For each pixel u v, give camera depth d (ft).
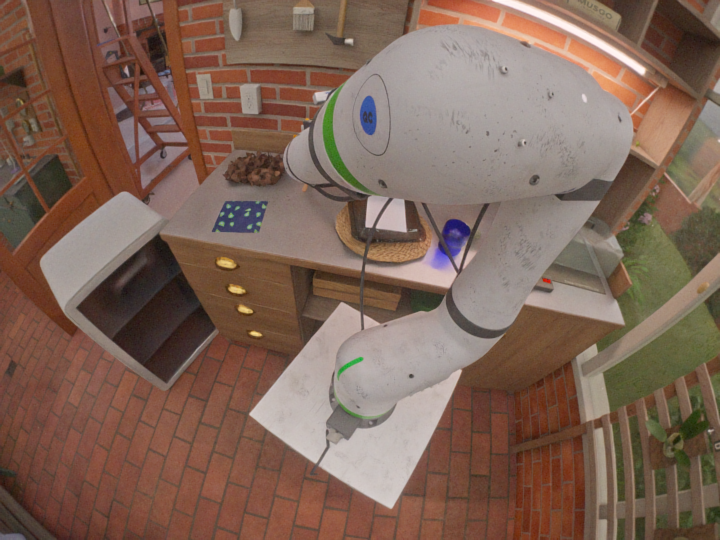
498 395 5.087
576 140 0.467
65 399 3.722
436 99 0.378
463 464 4.258
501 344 3.493
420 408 2.056
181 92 3.191
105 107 4.489
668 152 2.054
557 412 3.686
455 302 1.440
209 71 3.001
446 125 0.394
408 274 2.774
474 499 3.886
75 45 2.614
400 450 1.852
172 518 3.101
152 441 3.791
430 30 0.387
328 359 2.221
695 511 0.935
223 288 3.487
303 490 3.798
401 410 2.034
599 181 0.703
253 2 2.249
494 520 3.647
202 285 3.528
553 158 0.475
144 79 5.364
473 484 4.047
